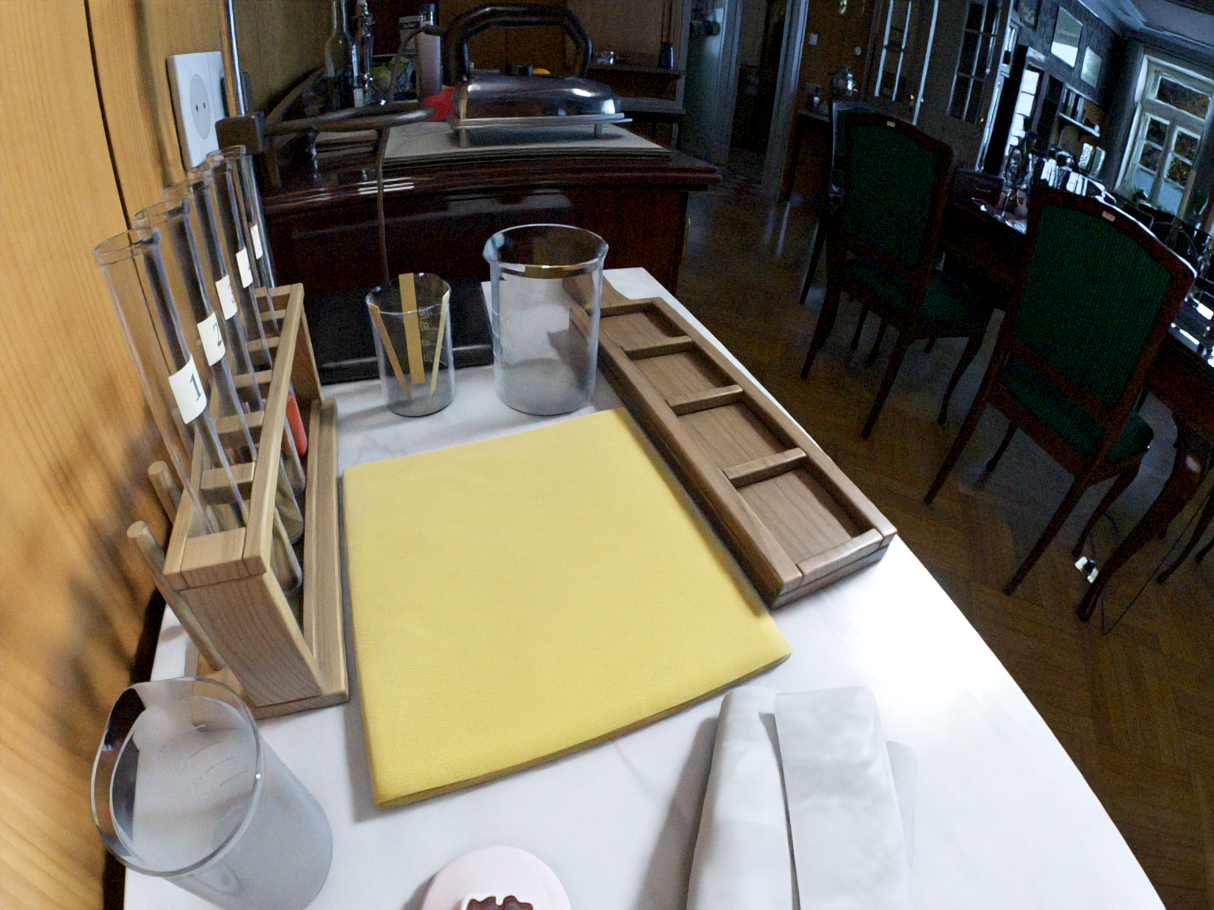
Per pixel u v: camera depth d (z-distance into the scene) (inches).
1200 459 30.28
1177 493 32.61
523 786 7.01
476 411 13.79
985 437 70.51
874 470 63.75
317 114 30.78
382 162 20.09
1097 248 32.61
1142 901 4.29
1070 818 5.79
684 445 11.77
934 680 8.16
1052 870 5.24
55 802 4.94
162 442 11.19
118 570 8.40
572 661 8.29
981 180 55.43
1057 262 37.25
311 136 28.10
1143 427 40.58
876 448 67.25
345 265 22.28
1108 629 43.17
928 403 76.75
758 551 9.56
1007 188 68.00
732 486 10.83
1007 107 161.50
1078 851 5.33
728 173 196.37
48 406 6.78
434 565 9.73
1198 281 30.26
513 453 12.30
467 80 21.65
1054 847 5.51
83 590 7.11
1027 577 49.82
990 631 44.81
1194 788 27.00
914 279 56.47
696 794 6.95
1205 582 46.13
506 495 11.23
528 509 10.95
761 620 8.98
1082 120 178.66
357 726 7.49
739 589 9.49
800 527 10.47
